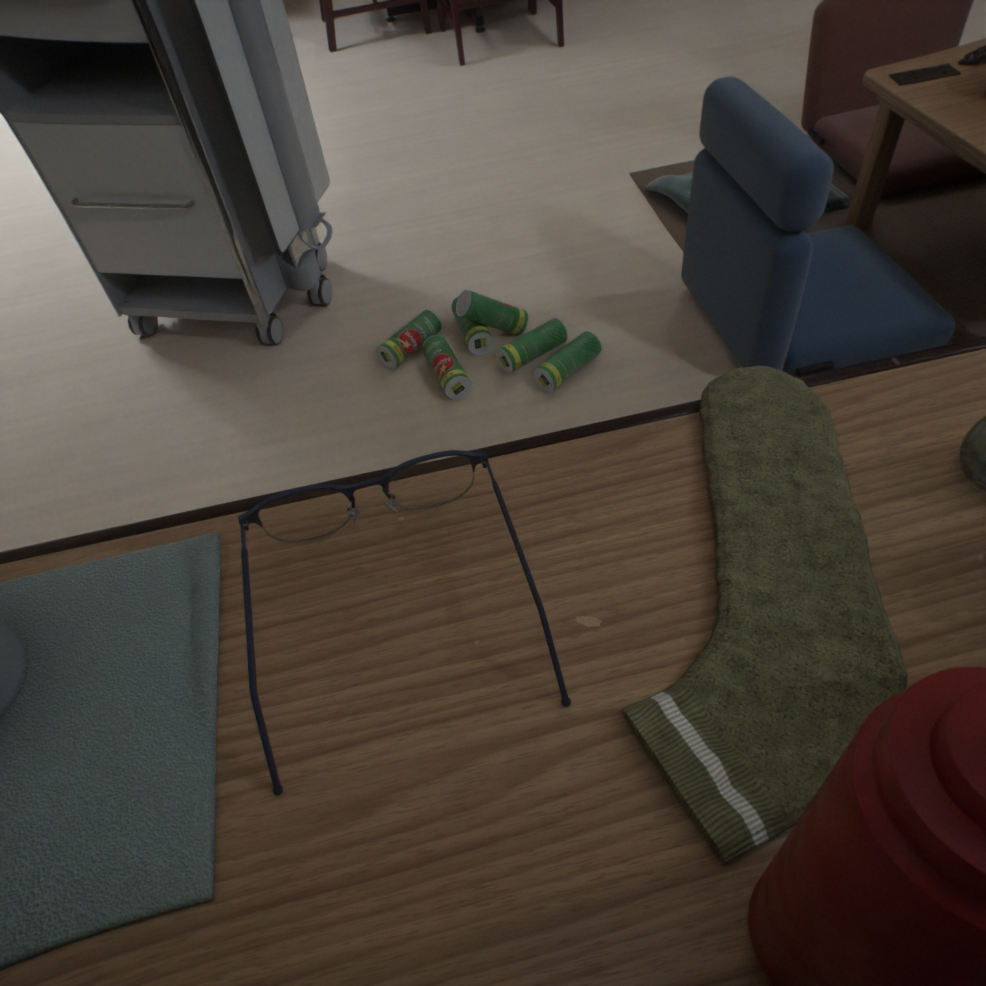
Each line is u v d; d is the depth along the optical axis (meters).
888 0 2.231
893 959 0.191
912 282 1.768
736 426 0.451
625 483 0.442
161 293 2.007
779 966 0.259
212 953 0.301
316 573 0.420
